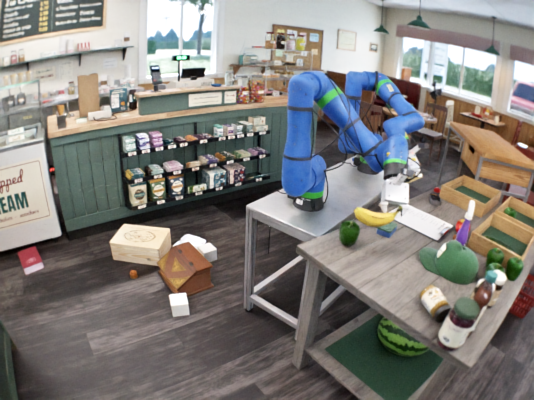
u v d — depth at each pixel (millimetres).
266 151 3101
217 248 2569
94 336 1647
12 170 1982
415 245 1337
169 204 2912
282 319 1775
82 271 2156
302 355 1531
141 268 2270
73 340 1585
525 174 1893
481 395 1298
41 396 1188
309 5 5504
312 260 1257
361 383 1309
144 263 2316
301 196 1651
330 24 5948
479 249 1270
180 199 2723
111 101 2574
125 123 2395
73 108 3988
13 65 3211
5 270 2002
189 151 2848
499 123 4973
